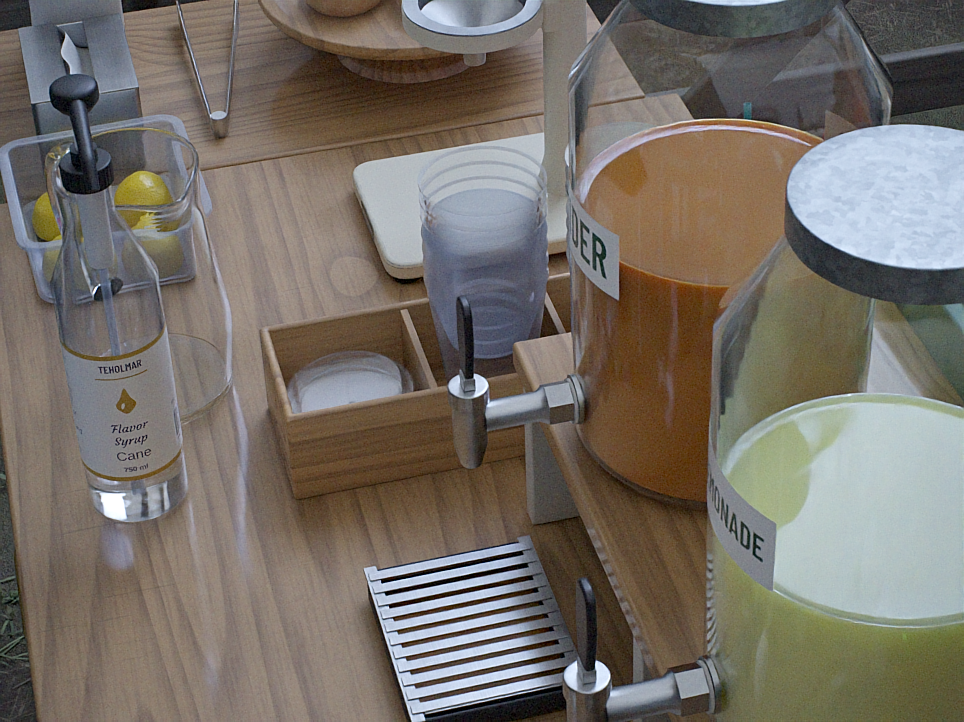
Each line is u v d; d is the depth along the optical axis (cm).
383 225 189.4
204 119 208.7
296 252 190.5
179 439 161.6
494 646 148.4
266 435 170.7
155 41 221.2
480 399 137.9
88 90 144.4
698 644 129.9
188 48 218.0
